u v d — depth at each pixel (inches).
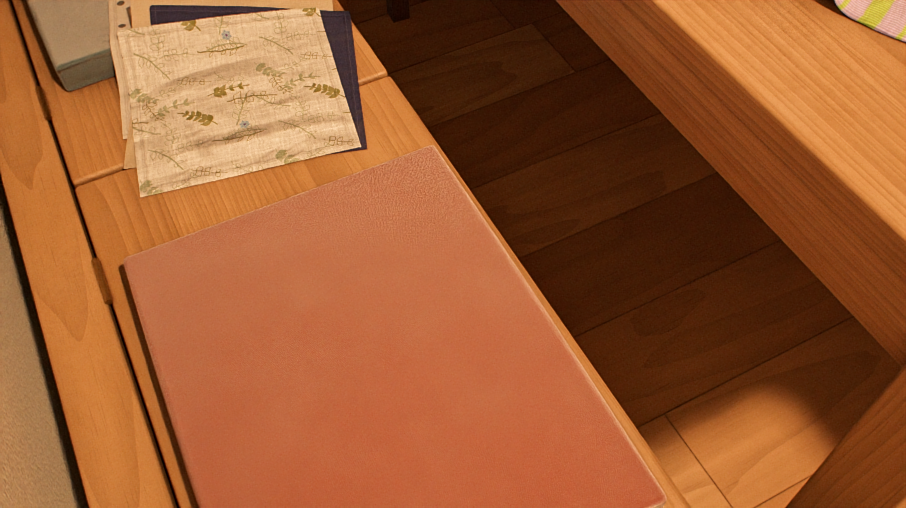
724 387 46.61
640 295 50.26
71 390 26.84
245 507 23.10
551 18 65.42
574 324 49.15
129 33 34.41
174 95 34.48
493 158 56.92
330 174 32.04
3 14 38.02
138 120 33.70
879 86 17.96
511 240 52.82
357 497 23.22
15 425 25.37
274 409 24.82
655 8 19.98
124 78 34.91
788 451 44.37
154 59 35.08
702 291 50.35
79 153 32.90
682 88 20.51
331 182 29.99
